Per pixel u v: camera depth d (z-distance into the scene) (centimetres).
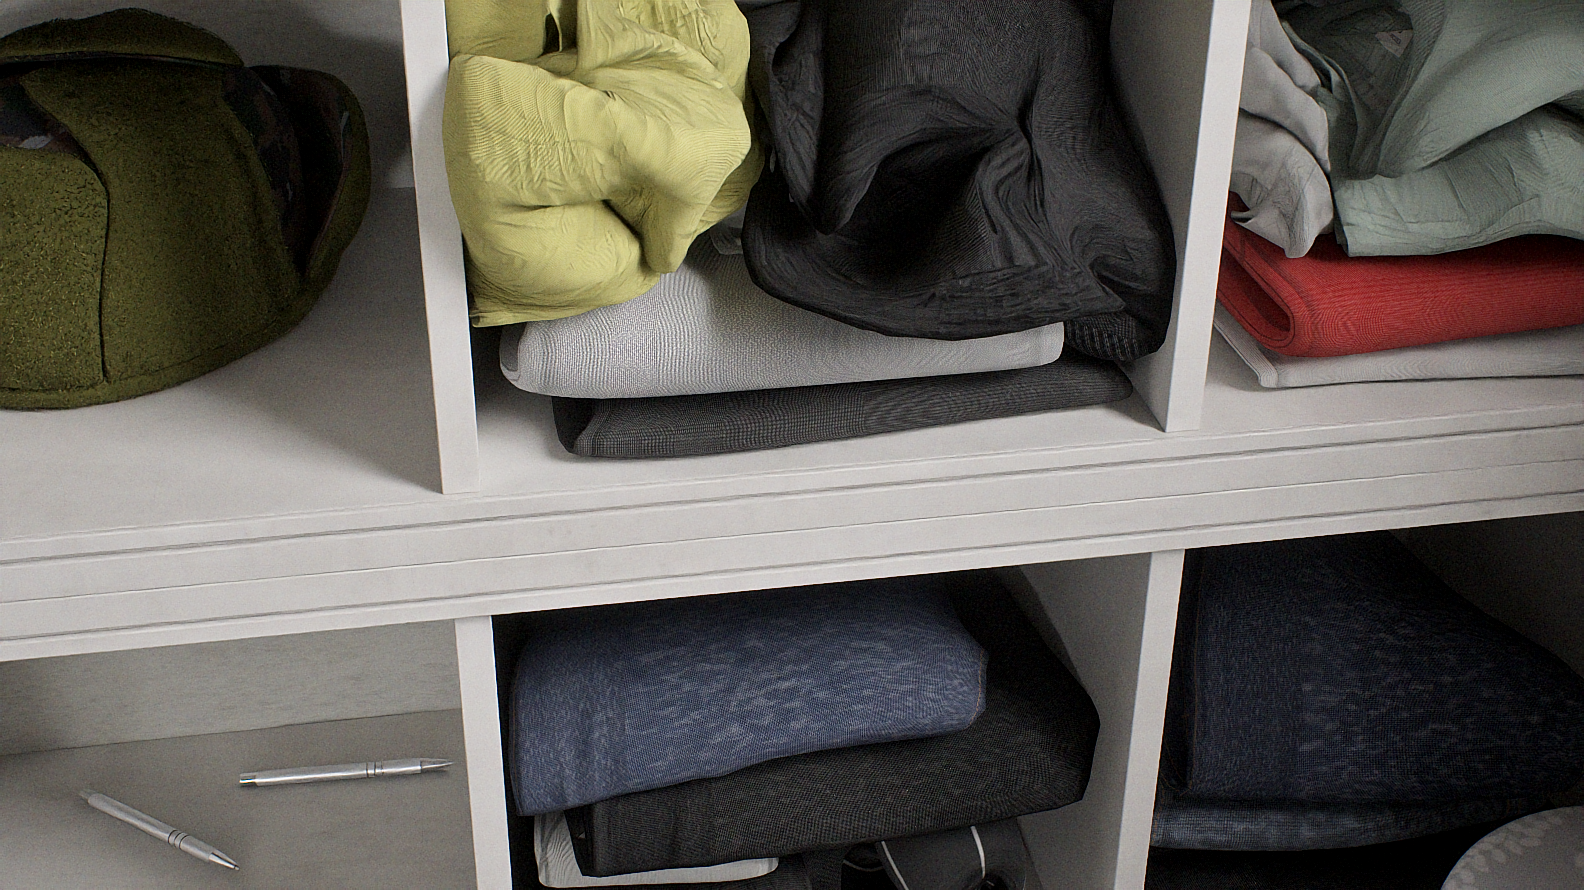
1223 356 109.4
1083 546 103.8
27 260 98.4
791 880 117.6
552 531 97.8
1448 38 102.1
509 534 97.4
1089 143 98.7
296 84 116.5
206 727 144.3
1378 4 110.5
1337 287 102.4
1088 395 102.9
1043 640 123.5
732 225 100.7
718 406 99.4
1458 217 102.3
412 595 98.1
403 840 135.2
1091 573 116.2
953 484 100.6
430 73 86.6
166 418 102.6
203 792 139.2
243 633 97.5
